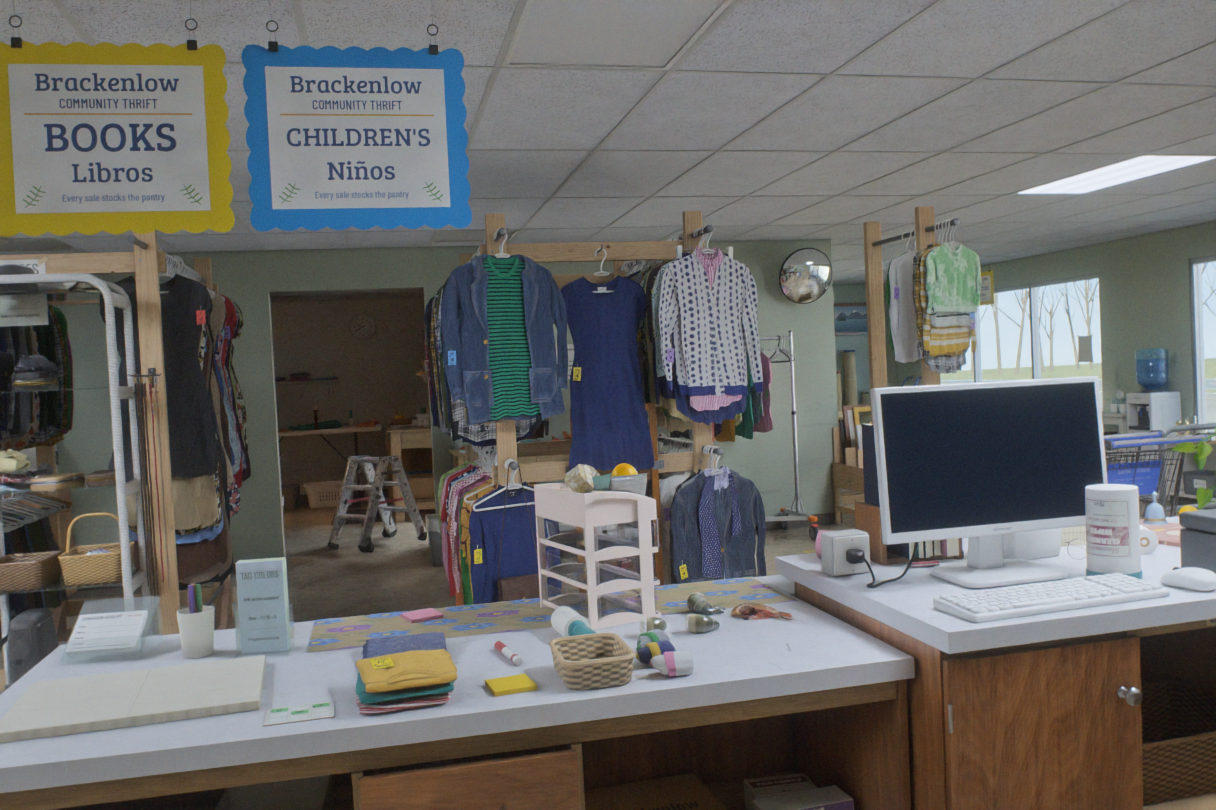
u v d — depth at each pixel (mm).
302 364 11913
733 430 7670
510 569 4482
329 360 11984
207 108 1977
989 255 10498
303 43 2981
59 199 1918
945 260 4734
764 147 4759
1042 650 1771
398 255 7636
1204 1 2975
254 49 1994
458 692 1740
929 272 4678
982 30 3166
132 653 2099
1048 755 1779
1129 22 3147
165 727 1622
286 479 11899
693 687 1716
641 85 3620
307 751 1571
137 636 2075
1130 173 5936
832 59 3410
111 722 1623
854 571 2205
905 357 5026
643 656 1822
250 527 7430
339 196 2038
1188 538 2030
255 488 7432
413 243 7471
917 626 1814
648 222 6999
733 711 1778
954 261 4764
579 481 2140
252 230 6471
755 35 3124
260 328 7417
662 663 1761
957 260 4776
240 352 7388
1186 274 8689
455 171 2091
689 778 2238
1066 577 2055
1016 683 1760
